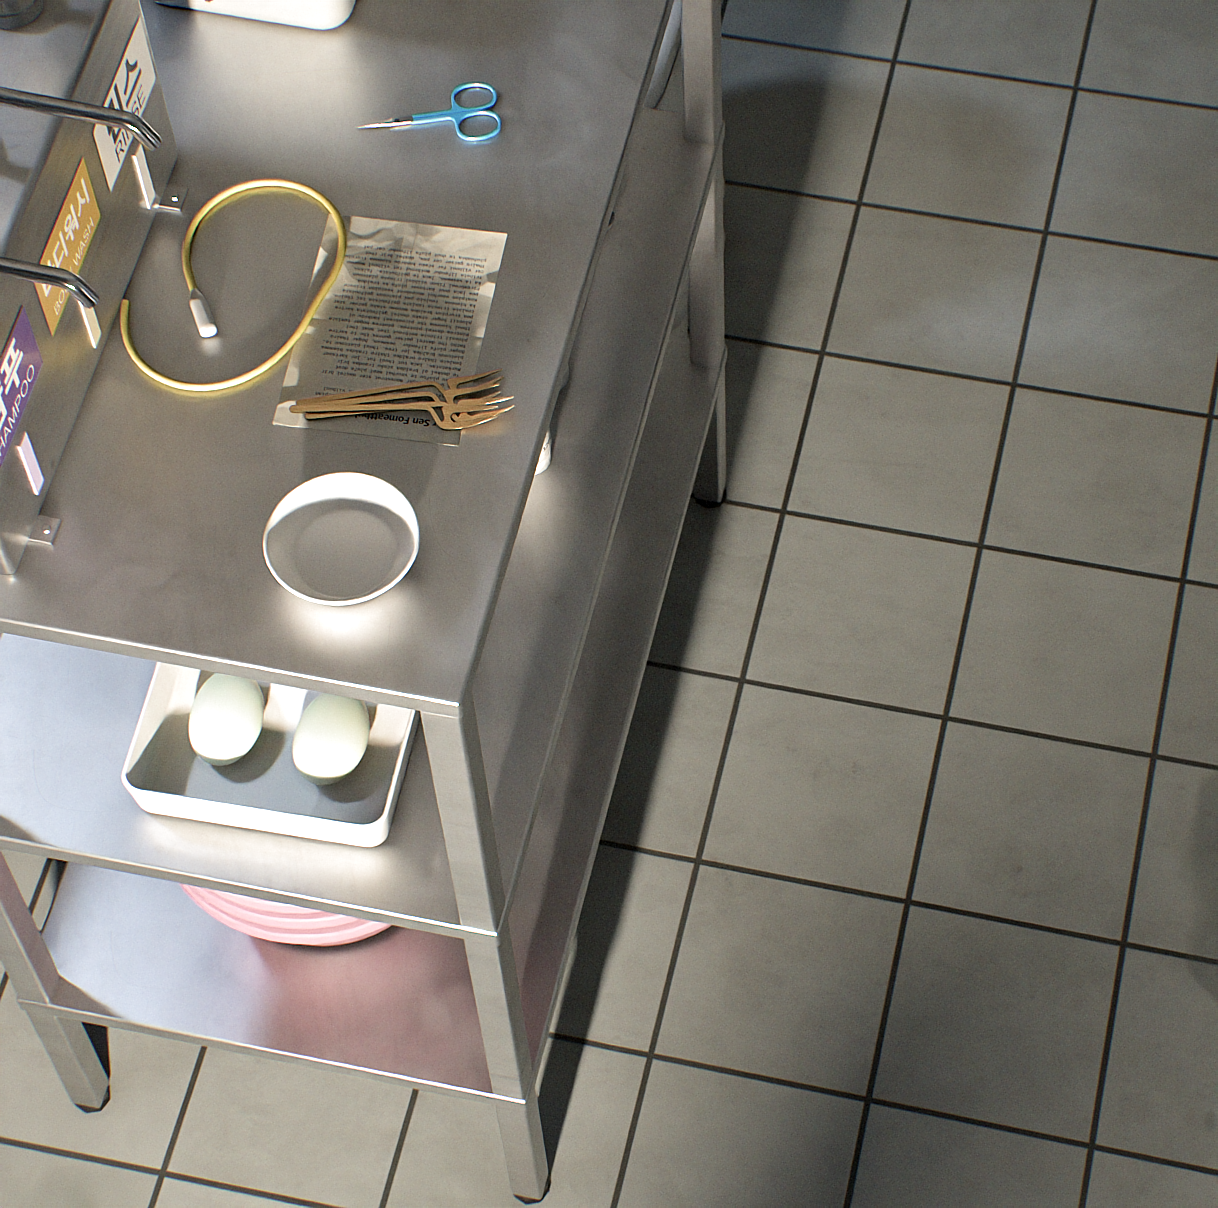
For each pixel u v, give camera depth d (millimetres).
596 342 2462
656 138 2569
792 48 3349
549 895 2563
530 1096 2480
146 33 2022
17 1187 2701
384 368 2036
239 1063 2753
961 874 2827
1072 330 3142
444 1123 2718
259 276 2079
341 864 2227
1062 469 3055
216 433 2013
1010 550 3008
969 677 2935
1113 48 3334
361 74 2168
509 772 2262
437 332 2050
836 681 2938
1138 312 3151
